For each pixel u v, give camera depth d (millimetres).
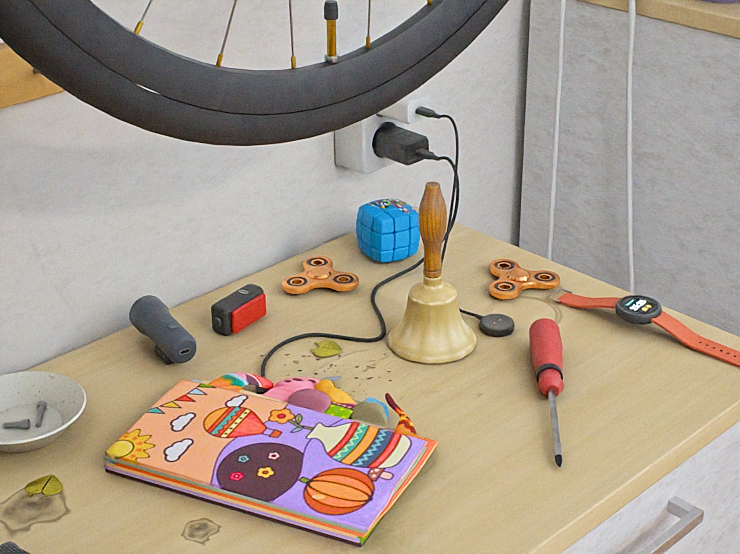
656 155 1445
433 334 1159
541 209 1602
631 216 1483
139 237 1230
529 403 1100
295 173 1350
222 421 1042
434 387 1125
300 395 1069
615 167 1493
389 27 1376
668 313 1238
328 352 1174
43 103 1106
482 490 992
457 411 1091
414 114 1306
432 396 1112
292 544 937
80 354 1181
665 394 1110
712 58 1349
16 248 1135
